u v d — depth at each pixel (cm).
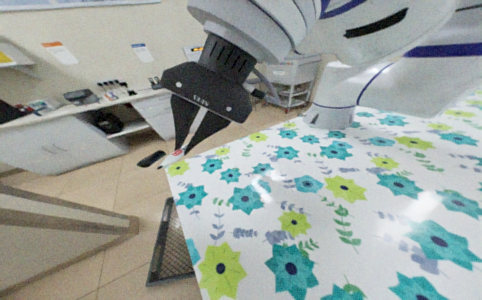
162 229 94.9
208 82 13.7
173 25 154.2
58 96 153.8
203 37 173.3
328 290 21.3
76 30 128.6
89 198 134.4
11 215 50.3
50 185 158.3
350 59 17.8
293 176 39.7
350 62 18.6
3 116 122.9
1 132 121.1
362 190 33.6
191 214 34.3
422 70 29.7
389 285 20.9
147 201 122.6
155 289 74.7
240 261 25.5
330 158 43.5
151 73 175.8
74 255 84.3
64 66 140.6
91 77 154.7
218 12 8.3
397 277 21.4
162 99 156.5
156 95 154.0
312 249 25.6
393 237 25.5
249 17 8.3
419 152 40.9
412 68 30.9
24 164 145.3
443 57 27.0
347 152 44.7
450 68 27.3
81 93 138.6
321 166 41.4
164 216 101.7
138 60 161.9
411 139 45.8
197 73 13.3
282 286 22.2
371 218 28.5
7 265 65.4
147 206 118.4
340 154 44.4
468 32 24.2
